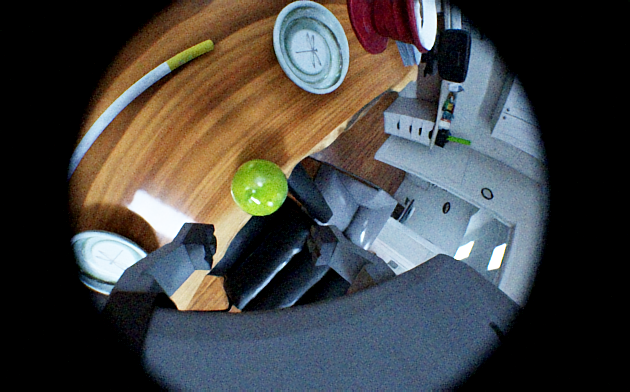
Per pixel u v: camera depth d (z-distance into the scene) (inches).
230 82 3.48
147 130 2.53
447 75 21.99
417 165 61.32
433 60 23.28
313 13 2.90
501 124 23.86
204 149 4.07
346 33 4.51
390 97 59.77
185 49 2.07
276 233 19.97
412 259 43.31
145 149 2.71
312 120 6.33
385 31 4.12
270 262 18.65
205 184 4.64
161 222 3.92
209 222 5.41
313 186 13.38
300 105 5.54
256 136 5.10
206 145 4.05
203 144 3.96
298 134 6.27
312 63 4.42
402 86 9.94
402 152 69.14
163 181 3.51
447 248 105.32
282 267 18.57
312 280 16.57
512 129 20.88
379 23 3.88
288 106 5.24
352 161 64.46
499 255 52.63
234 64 3.20
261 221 20.35
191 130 3.49
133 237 3.20
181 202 4.25
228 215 5.92
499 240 60.08
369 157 73.72
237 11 2.11
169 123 2.92
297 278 17.05
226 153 4.66
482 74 23.23
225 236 6.29
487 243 75.64
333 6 3.32
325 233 2.85
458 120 46.88
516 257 21.06
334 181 32.59
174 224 4.33
